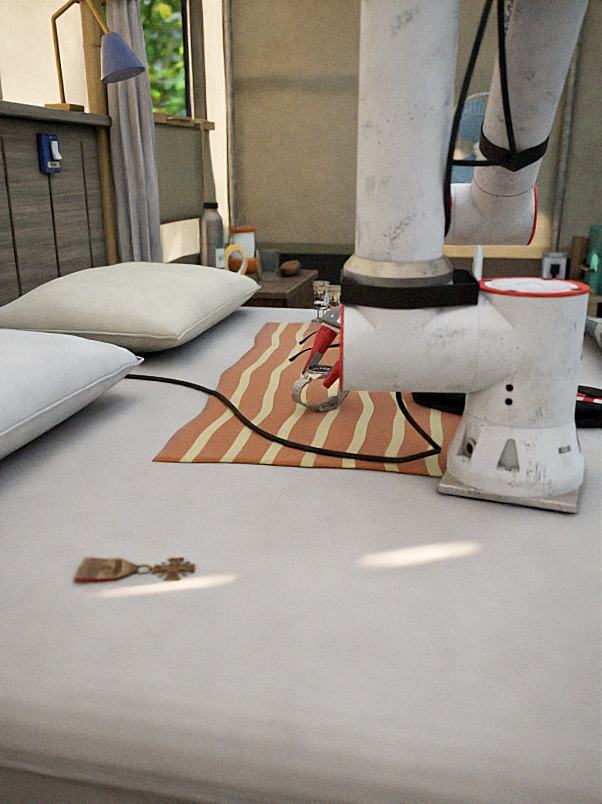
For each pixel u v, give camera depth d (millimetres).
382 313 746
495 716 487
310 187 3243
